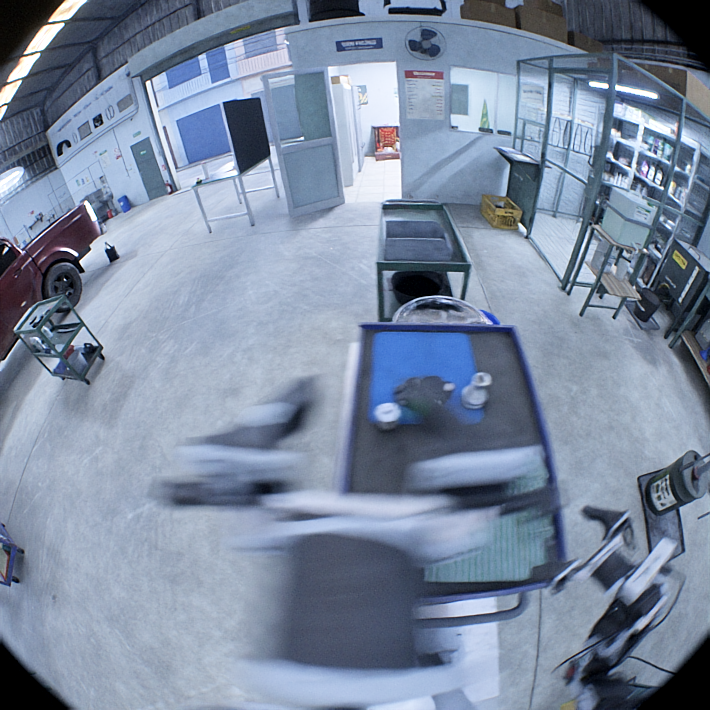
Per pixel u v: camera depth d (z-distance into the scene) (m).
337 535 0.072
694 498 0.631
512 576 0.373
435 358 0.739
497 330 0.781
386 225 1.352
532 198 2.622
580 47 1.481
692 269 1.260
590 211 1.632
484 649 0.510
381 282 1.298
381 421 0.592
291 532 0.079
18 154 3.365
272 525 0.095
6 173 3.263
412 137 3.052
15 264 1.935
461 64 2.165
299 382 0.163
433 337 0.788
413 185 3.576
